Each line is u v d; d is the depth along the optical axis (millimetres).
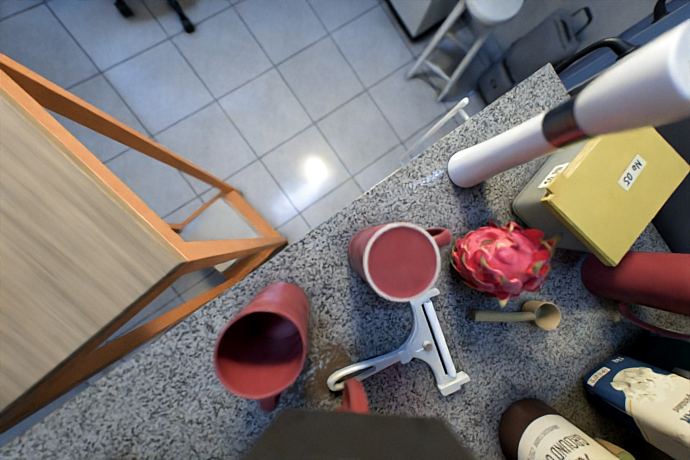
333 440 96
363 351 281
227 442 257
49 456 235
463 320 300
